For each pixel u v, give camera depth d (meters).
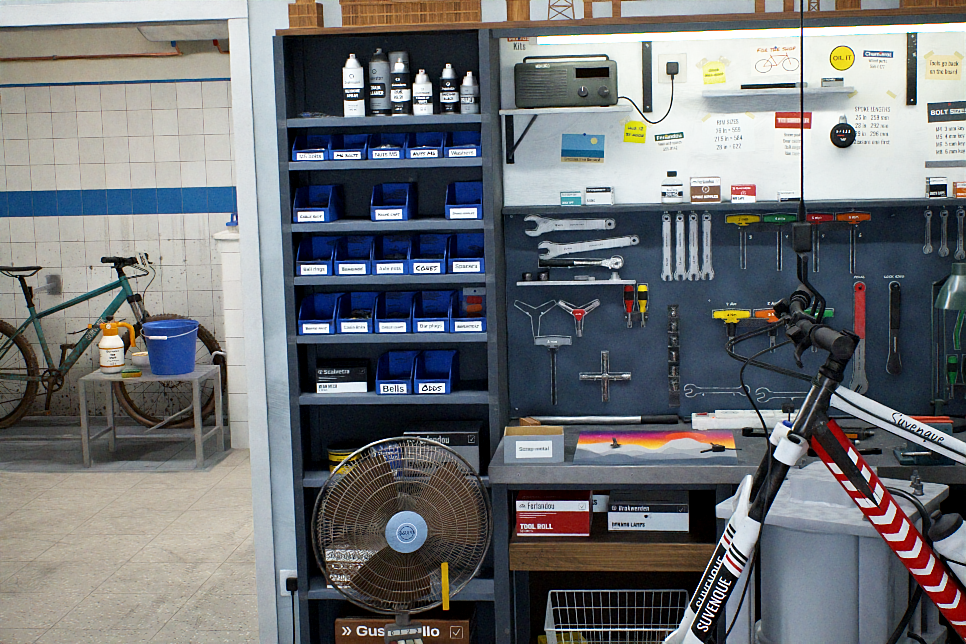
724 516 3.654
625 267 4.638
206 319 9.133
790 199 4.504
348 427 4.815
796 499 3.689
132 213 9.091
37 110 9.066
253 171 4.740
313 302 4.701
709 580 2.838
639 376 4.680
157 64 8.957
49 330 9.248
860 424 4.555
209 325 9.136
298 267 4.502
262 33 4.689
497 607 4.242
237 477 7.698
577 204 4.573
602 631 4.598
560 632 4.842
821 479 3.658
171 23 4.794
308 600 4.636
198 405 7.850
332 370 4.584
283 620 4.947
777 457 2.672
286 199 4.468
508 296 4.690
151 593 5.895
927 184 4.477
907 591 3.694
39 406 9.322
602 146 4.613
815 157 4.550
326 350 4.788
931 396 4.506
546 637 4.693
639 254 4.628
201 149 8.992
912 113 4.502
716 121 4.566
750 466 4.083
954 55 4.466
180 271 9.109
